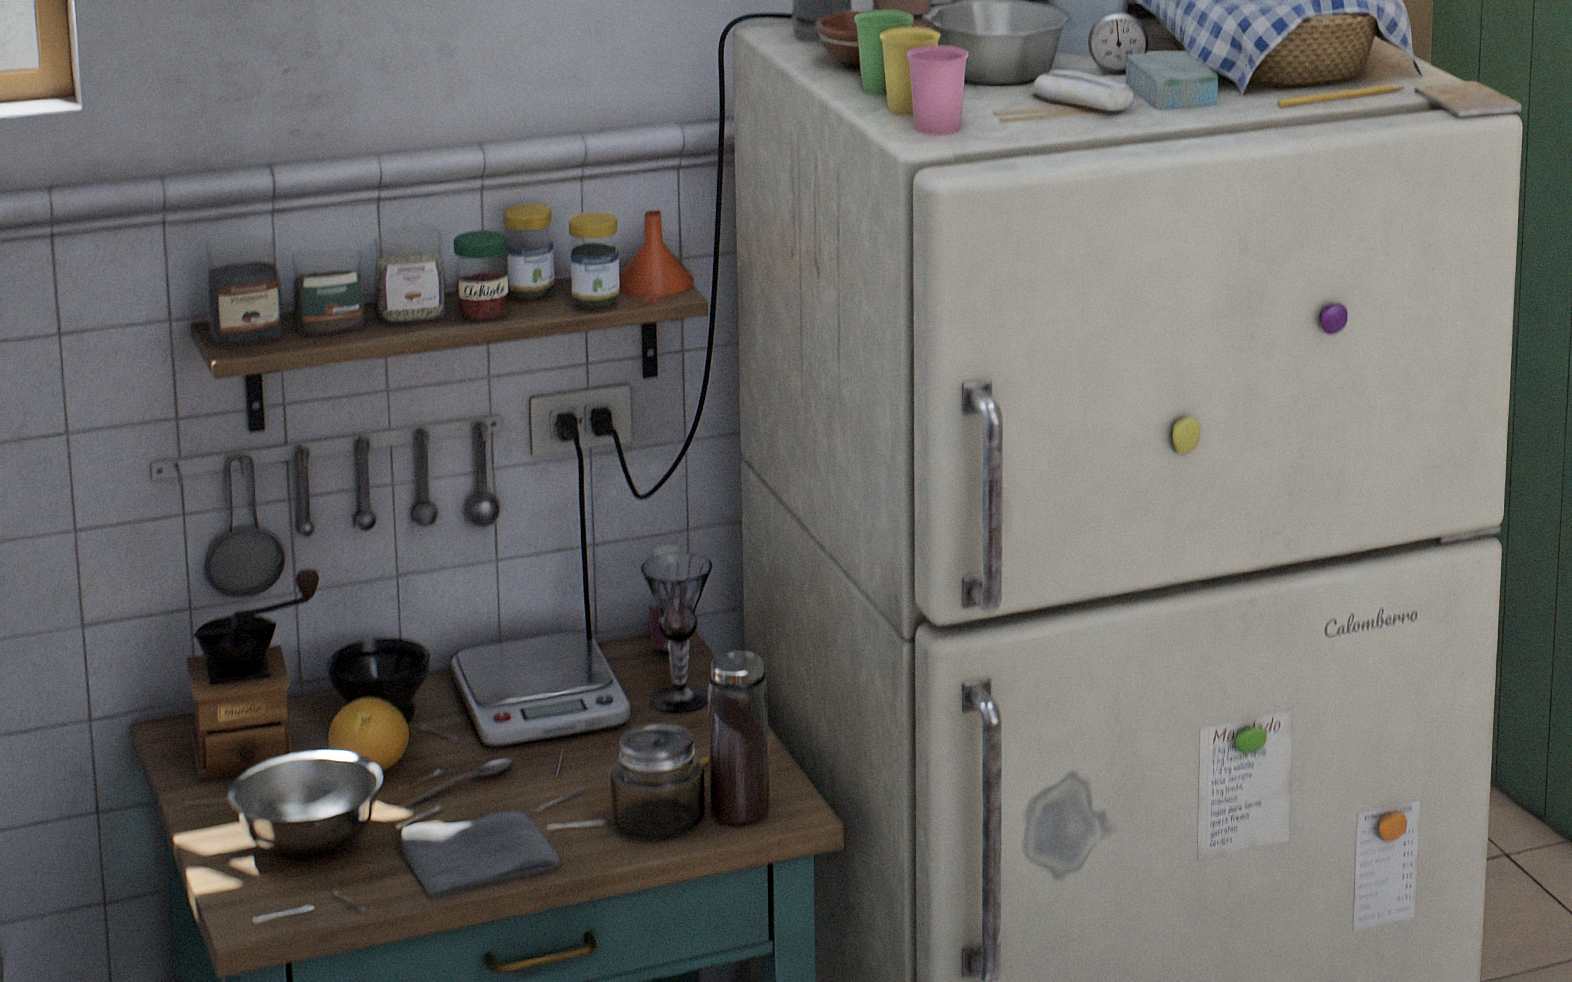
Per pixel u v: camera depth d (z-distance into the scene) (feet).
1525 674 17.349
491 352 12.040
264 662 11.476
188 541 11.705
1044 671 10.717
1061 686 10.762
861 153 10.627
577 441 12.048
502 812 11.117
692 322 12.373
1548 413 16.868
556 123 11.953
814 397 11.332
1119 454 10.633
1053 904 10.970
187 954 11.841
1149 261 10.497
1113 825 10.998
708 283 12.362
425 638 12.213
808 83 11.078
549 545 12.342
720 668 11.030
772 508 11.909
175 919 11.810
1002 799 10.771
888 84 10.736
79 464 11.457
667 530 12.547
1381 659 11.329
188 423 11.594
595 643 12.291
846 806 11.481
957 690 10.585
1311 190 10.706
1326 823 11.404
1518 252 16.927
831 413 11.182
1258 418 10.842
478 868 10.784
